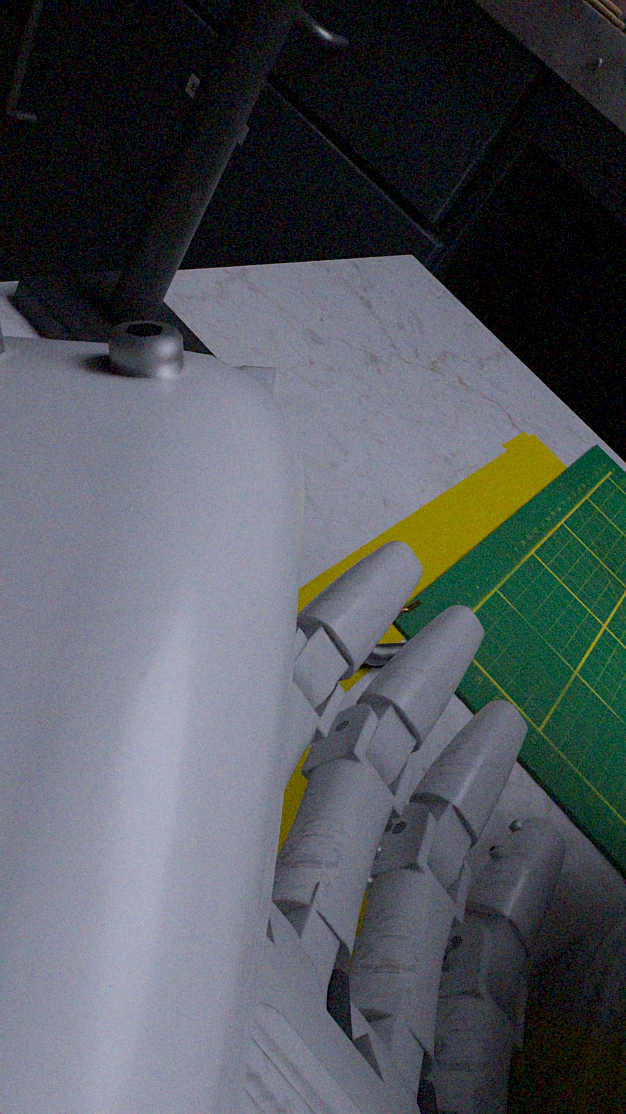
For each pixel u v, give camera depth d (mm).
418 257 681
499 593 337
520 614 336
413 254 683
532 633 332
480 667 297
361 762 120
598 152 595
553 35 550
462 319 535
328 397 370
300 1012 69
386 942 109
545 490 428
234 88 232
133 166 815
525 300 1080
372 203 687
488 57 594
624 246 1056
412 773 131
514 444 450
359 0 631
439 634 147
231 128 242
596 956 187
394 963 106
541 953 231
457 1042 113
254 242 768
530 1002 202
